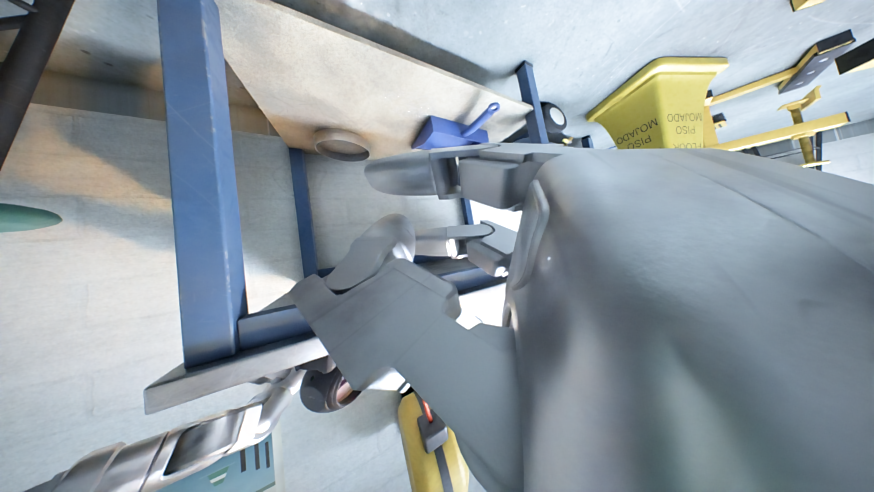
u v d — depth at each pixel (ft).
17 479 1.271
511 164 0.173
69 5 0.926
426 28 1.504
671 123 2.170
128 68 1.589
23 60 0.819
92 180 1.573
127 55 1.490
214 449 0.693
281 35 1.006
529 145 0.207
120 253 1.590
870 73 2.592
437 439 1.648
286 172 2.215
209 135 0.720
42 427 1.335
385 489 2.251
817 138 4.407
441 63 1.821
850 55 1.237
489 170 0.183
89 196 1.556
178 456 0.662
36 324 1.375
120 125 1.682
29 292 1.379
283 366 0.693
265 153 2.146
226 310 0.679
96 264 1.528
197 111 0.713
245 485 1.738
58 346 1.404
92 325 1.482
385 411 2.363
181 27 0.724
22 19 0.875
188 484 1.591
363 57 1.167
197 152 0.698
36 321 1.377
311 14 1.343
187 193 0.672
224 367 0.625
